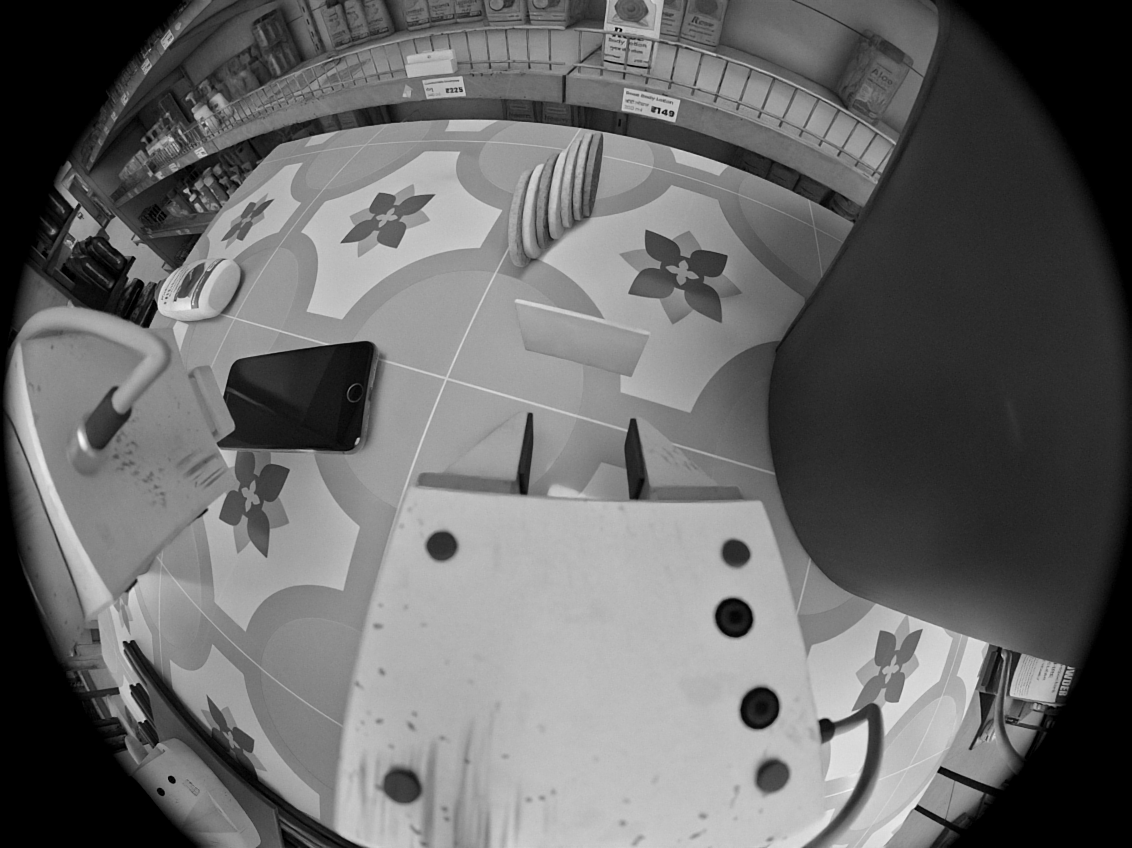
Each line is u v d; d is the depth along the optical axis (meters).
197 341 0.205
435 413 0.190
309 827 0.085
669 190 0.245
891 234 0.075
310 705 0.135
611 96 0.300
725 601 0.056
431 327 0.205
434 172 0.251
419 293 0.213
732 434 0.190
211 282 0.181
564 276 0.217
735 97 0.291
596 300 0.212
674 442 0.188
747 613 0.054
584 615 0.054
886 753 0.117
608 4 0.207
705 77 0.307
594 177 0.199
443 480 0.093
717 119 0.287
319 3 0.290
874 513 0.098
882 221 0.080
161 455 0.053
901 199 0.066
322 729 0.130
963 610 0.057
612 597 0.057
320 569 0.163
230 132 0.340
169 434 0.059
